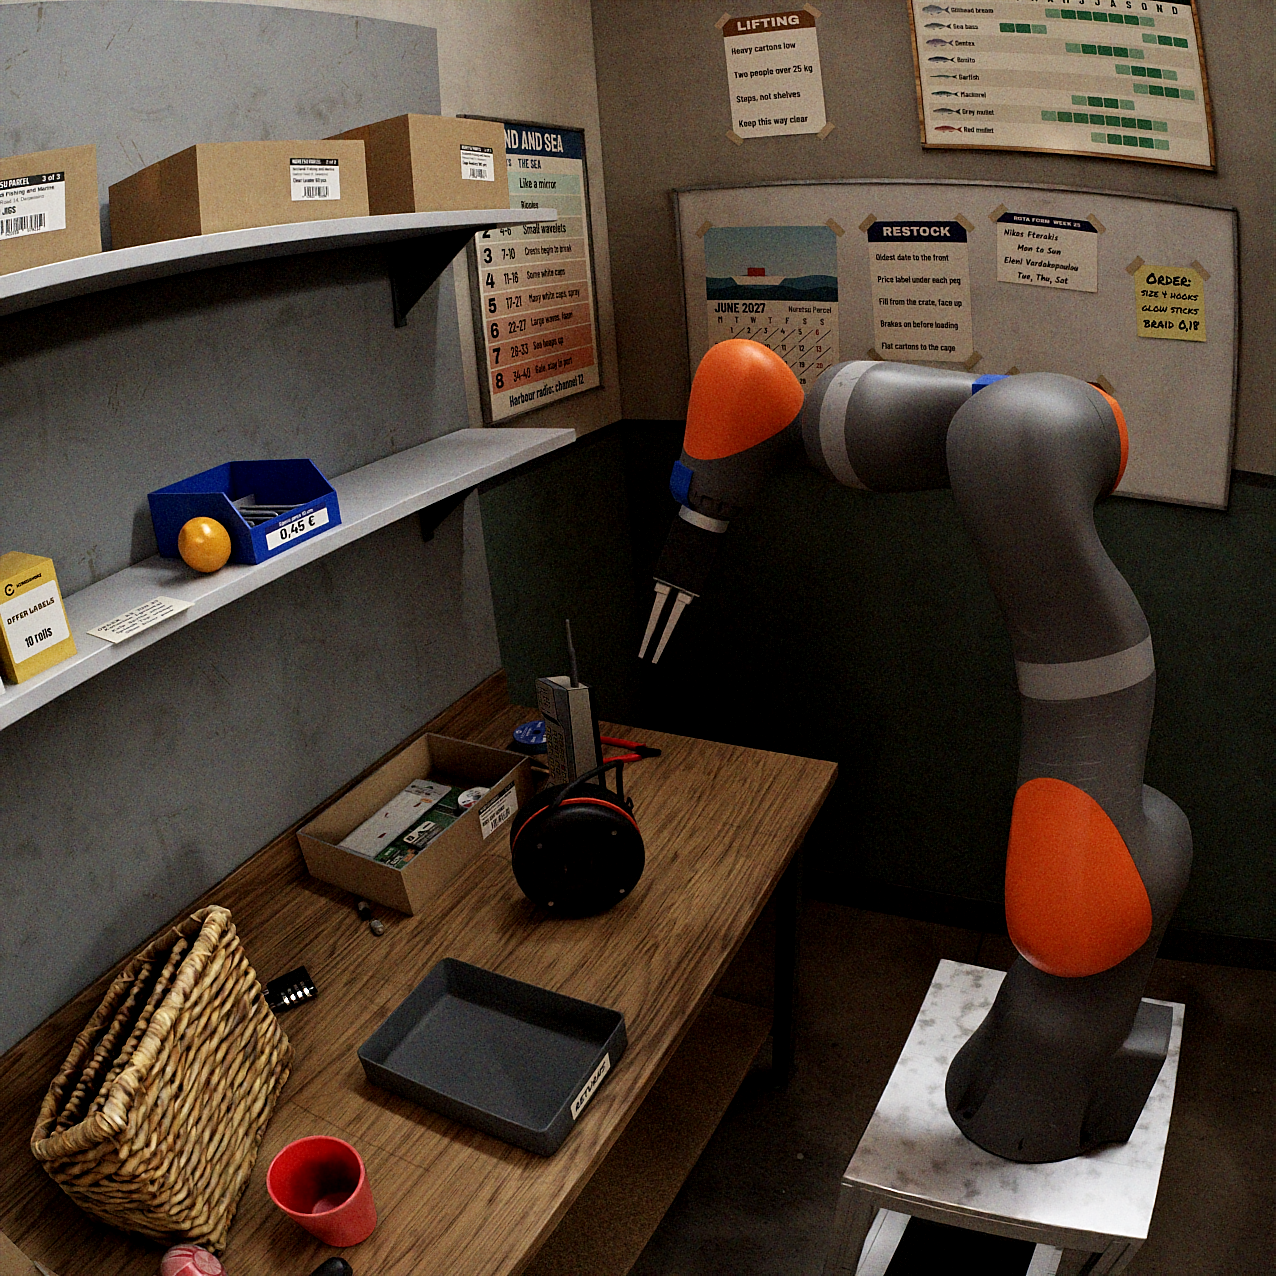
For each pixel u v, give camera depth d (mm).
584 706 1433
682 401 2082
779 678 2269
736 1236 1526
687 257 1918
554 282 1809
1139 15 1241
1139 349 1565
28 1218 695
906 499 1941
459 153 1154
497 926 1244
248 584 946
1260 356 1447
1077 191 1486
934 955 2232
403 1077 921
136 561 1038
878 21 1502
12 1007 873
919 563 1986
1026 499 678
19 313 804
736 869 1332
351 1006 1096
